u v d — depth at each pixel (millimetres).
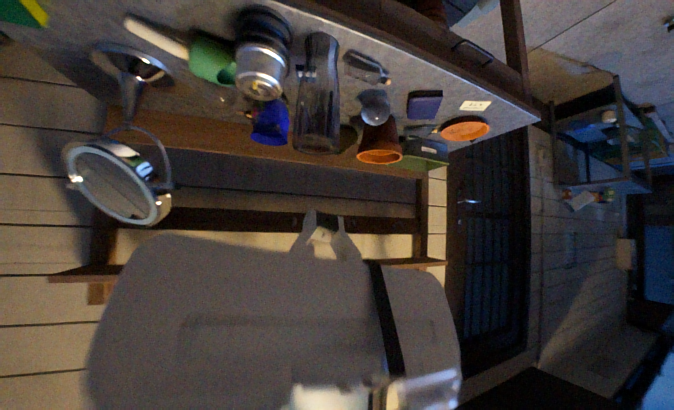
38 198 517
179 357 68
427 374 112
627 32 957
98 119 581
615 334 2298
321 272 121
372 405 928
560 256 1691
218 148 657
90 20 285
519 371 1402
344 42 353
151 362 62
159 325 70
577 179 1910
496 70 516
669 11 808
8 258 484
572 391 1157
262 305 94
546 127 1695
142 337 64
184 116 620
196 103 555
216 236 710
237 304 89
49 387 504
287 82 470
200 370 68
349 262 137
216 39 343
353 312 115
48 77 528
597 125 1583
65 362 524
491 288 1293
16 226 495
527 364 1447
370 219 884
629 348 1993
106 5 265
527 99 570
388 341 102
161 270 81
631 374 1635
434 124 652
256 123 485
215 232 709
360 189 937
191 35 331
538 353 1493
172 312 75
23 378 481
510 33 598
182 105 563
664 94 1373
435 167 876
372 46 360
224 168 728
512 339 1387
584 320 1902
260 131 477
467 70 466
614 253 2346
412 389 115
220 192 720
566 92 1525
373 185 964
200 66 328
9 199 490
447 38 445
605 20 917
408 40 398
